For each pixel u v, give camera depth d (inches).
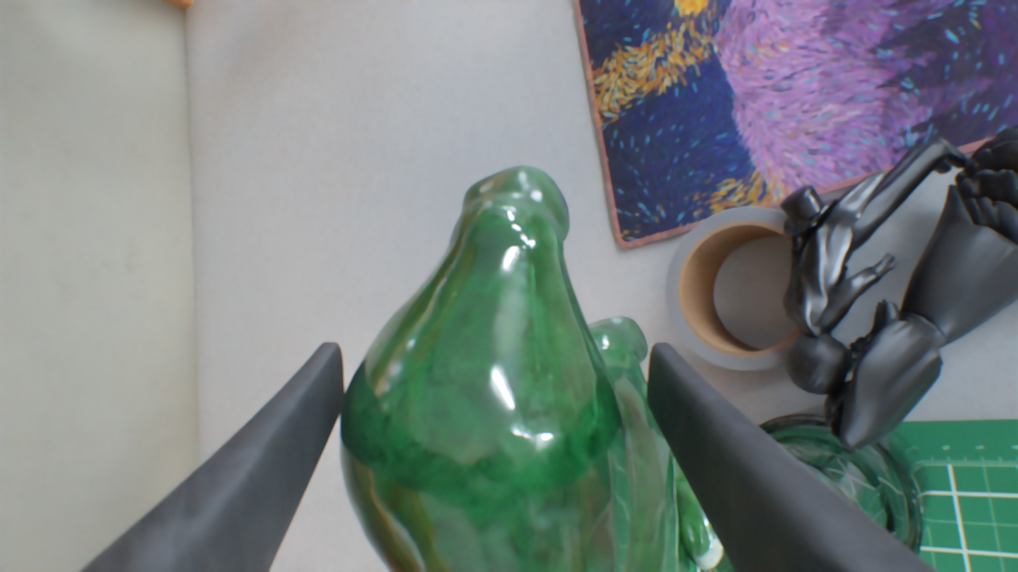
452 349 3.57
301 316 23.53
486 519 3.34
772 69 14.35
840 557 2.18
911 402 10.26
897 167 12.02
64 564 22.76
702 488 3.35
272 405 3.26
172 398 26.37
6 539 21.61
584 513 3.56
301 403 3.39
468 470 3.34
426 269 20.14
